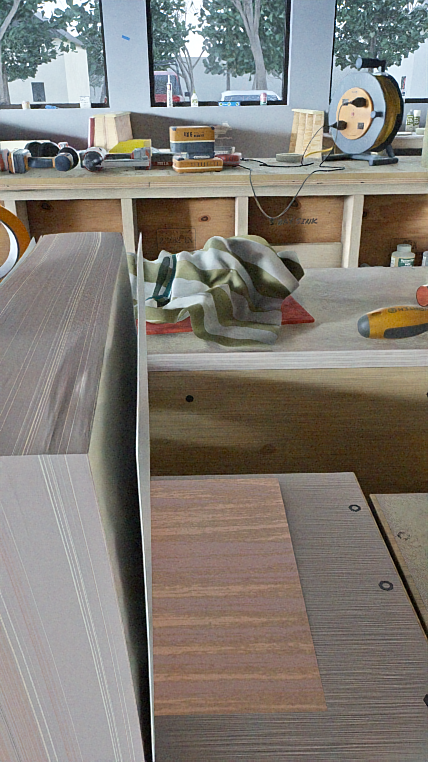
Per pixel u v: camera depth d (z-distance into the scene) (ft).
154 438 2.026
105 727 0.511
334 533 1.108
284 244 7.549
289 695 0.800
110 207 7.402
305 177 6.755
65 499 0.412
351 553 1.057
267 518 1.135
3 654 0.465
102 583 0.445
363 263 7.751
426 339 1.979
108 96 20.205
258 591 0.968
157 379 1.933
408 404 1.987
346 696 0.798
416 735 0.747
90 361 0.538
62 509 0.415
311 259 7.590
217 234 7.563
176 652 0.864
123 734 0.517
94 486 0.409
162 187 6.870
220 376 1.933
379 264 7.760
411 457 2.075
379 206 7.450
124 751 0.526
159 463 2.069
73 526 0.422
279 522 1.124
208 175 6.734
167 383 1.940
